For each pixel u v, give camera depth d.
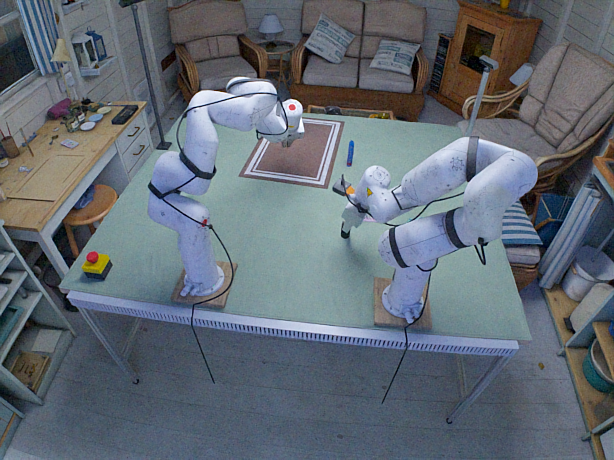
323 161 1.705
